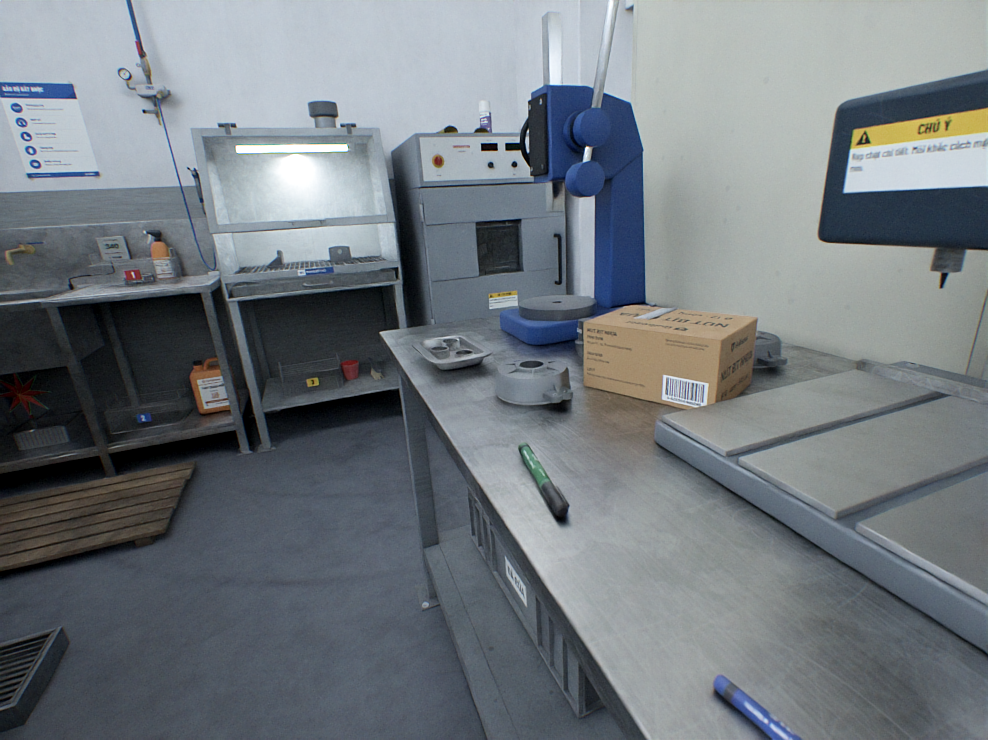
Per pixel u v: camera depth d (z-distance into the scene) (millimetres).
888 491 430
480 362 968
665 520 472
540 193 2586
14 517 1980
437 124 3011
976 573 335
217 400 2592
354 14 2697
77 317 2342
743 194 1057
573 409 737
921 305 779
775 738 273
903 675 310
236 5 2502
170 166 2588
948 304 745
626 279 1190
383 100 2867
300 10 2604
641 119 1321
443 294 2547
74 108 2387
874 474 456
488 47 2995
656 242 1347
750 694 304
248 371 2423
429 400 805
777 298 1021
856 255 859
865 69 798
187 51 2483
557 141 1025
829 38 841
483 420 717
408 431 1319
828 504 417
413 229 2670
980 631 320
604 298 1211
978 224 372
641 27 1263
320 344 3124
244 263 2812
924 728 279
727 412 603
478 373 922
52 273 2509
